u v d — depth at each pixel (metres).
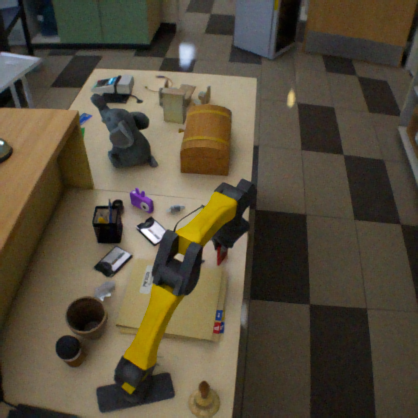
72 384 1.020
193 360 1.079
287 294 2.066
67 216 1.418
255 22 3.584
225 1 4.851
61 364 1.057
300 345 1.876
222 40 4.024
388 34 3.558
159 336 0.920
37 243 1.330
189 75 2.078
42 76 3.542
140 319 1.140
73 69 3.613
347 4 3.433
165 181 1.542
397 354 1.827
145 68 3.601
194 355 1.089
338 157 2.801
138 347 0.908
